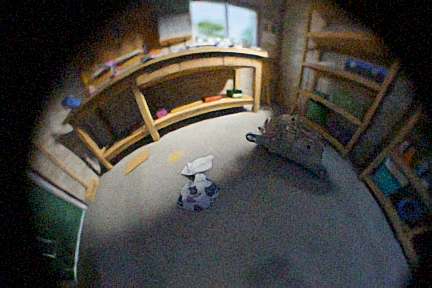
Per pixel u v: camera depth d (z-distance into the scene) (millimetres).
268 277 338
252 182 652
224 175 688
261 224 505
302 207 537
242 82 1338
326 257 333
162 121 897
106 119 678
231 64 663
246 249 435
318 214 497
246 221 519
